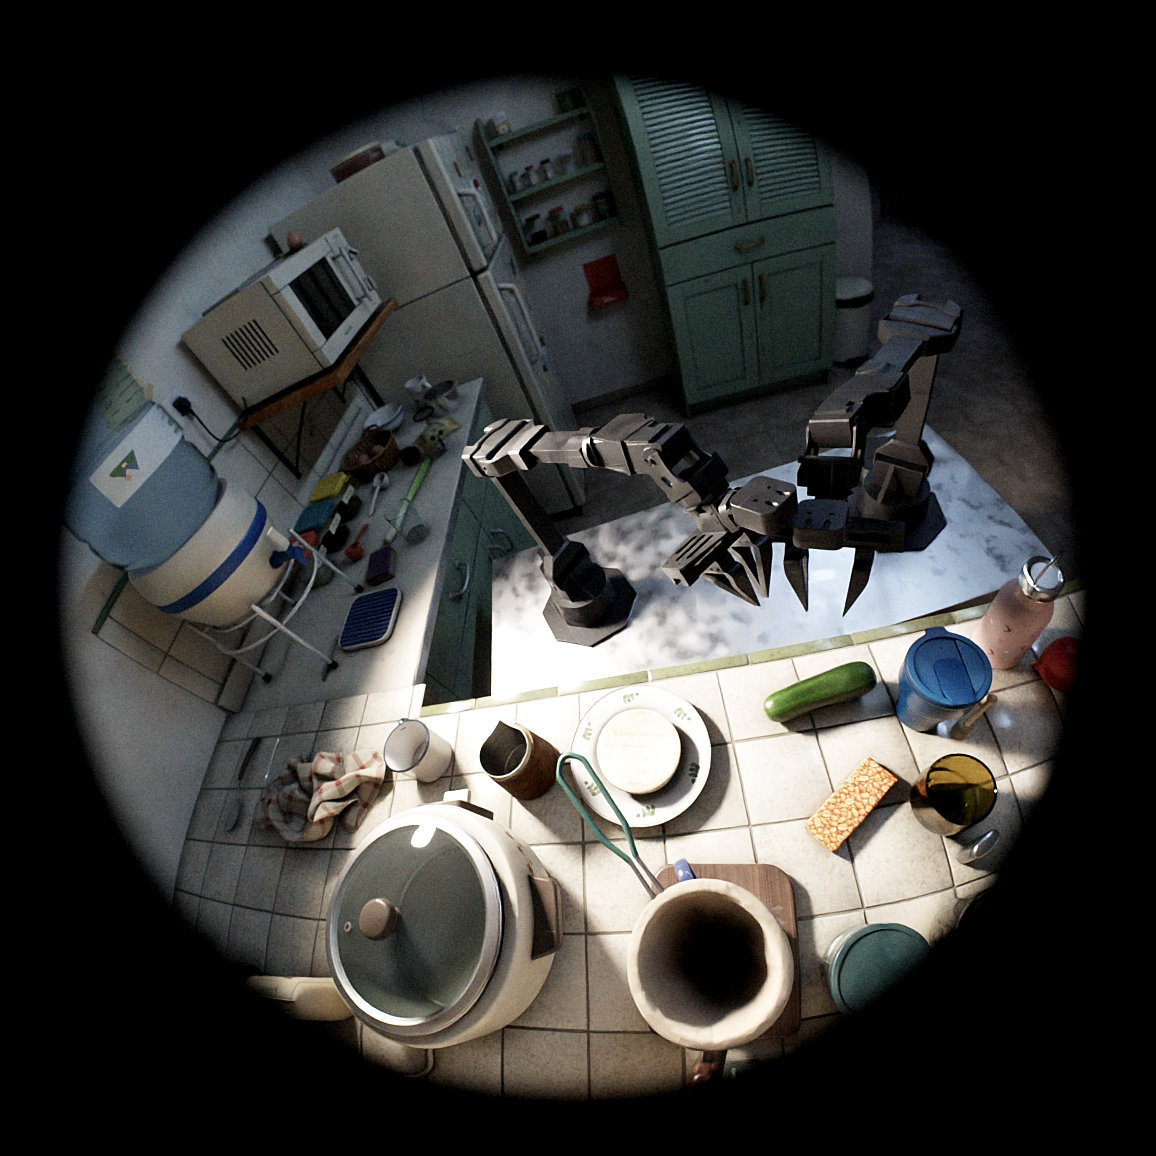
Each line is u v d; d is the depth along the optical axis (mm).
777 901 458
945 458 915
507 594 1103
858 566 466
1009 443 1718
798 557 506
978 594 724
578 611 911
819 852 485
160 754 794
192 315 1021
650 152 1534
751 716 607
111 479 572
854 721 558
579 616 922
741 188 1623
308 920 621
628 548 1063
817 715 578
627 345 2602
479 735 727
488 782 674
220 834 768
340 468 1517
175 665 869
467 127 1735
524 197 1996
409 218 1287
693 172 1591
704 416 2492
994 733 484
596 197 1935
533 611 1043
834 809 495
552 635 983
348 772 737
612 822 584
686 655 852
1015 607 451
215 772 869
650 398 2773
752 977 314
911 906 417
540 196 1994
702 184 1624
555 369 2238
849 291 2080
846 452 1019
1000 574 728
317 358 1036
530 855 520
